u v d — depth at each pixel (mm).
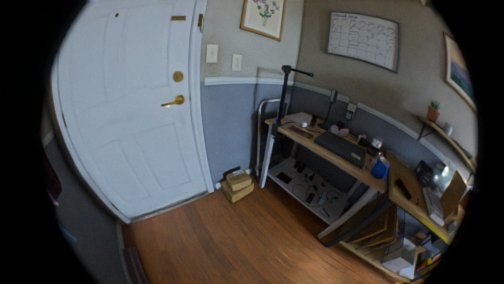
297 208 1070
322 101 1045
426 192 200
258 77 907
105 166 365
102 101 275
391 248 316
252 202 1102
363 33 518
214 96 761
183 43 469
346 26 593
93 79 179
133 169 538
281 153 1538
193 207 943
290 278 488
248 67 815
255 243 752
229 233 802
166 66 480
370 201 808
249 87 908
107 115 322
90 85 174
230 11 504
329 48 804
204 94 708
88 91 175
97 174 311
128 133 458
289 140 1488
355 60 685
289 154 1545
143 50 341
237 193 1039
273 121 900
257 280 478
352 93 806
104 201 345
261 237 803
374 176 443
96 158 303
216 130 892
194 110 703
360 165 502
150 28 298
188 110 686
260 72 903
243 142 1141
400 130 542
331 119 1024
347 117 859
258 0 533
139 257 337
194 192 1000
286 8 693
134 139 499
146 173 619
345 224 705
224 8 471
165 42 404
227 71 733
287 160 1377
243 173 1145
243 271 535
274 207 1073
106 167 372
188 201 979
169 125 644
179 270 416
